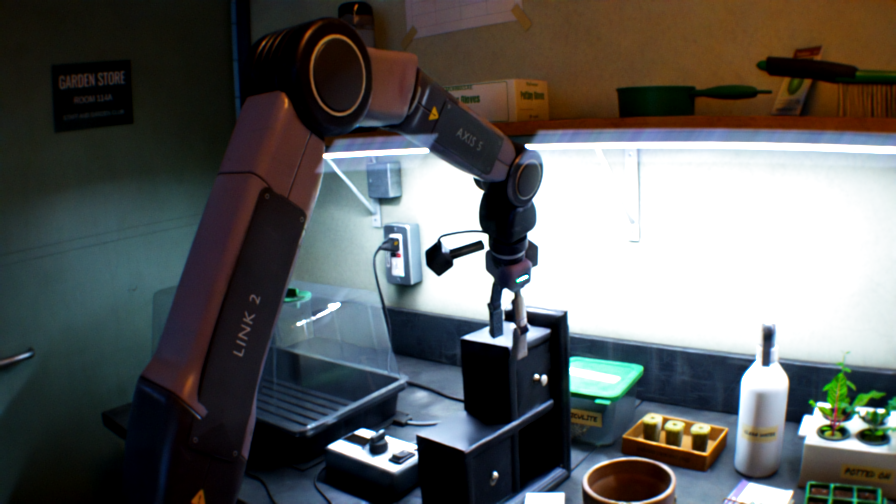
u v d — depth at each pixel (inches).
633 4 44.29
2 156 51.25
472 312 57.69
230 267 17.08
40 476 55.02
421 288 60.83
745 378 35.32
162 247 66.33
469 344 36.18
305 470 41.23
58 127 55.64
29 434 54.23
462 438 33.65
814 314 39.73
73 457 58.15
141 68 62.58
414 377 56.67
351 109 19.53
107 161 60.46
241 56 71.34
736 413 43.39
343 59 19.00
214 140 70.68
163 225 66.28
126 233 62.79
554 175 50.68
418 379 56.15
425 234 59.51
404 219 60.75
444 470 33.50
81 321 59.02
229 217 17.54
